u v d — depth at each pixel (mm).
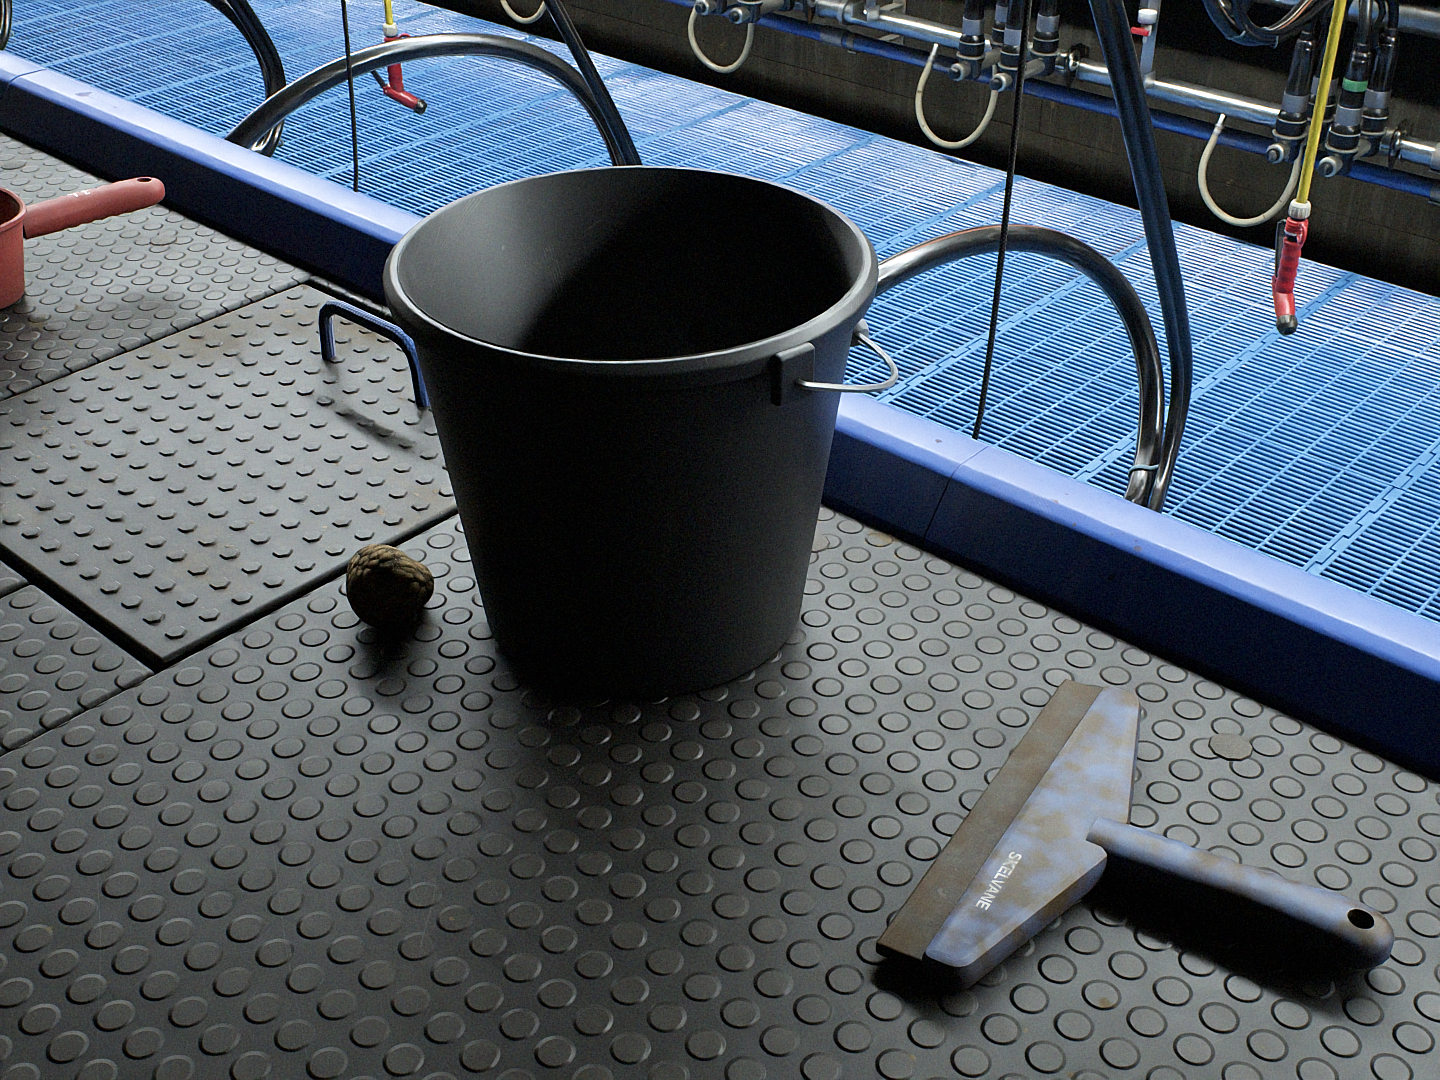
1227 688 1023
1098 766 932
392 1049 795
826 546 1150
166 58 4797
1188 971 835
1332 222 3855
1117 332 3338
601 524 924
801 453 950
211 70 4699
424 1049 795
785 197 1044
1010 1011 814
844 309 904
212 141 1678
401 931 858
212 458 1251
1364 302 3454
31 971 835
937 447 1175
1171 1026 807
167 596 1103
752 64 4823
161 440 1273
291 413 1305
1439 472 2896
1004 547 1121
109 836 915
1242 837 915
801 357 874
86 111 1760
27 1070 785
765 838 914
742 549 959
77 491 1209
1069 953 845
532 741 982
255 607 1093
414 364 1299
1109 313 3410
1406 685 973
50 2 5260
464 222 1031
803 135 4273
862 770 960
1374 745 979
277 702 1012
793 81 4748
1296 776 956
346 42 1651
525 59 2060
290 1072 784
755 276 1079
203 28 5043
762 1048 796
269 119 1889
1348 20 3510
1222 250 3676
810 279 1044
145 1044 798
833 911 869
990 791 926
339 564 1134
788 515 973
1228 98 3632
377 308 1464
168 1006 817
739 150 4176
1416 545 2706
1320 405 3088
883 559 1139
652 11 4997
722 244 1083
